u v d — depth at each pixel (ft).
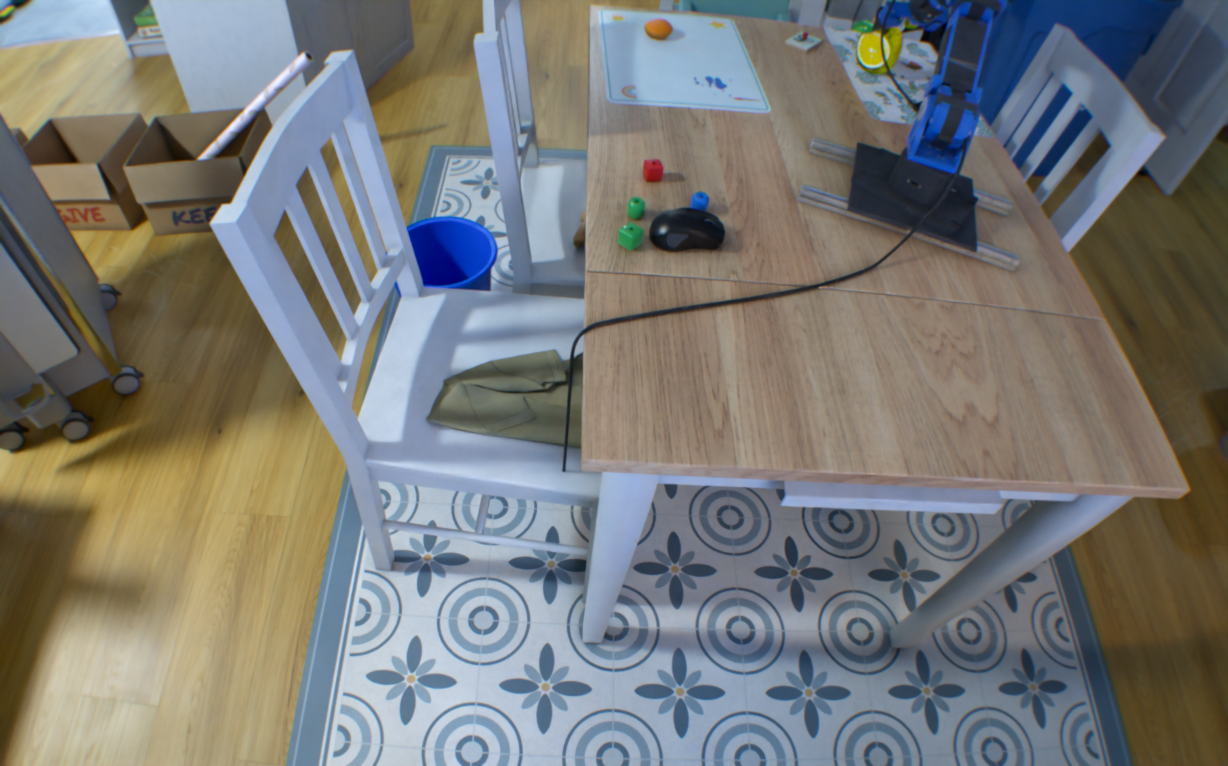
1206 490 5.341
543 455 3.571
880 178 3.245
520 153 4.375
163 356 5.830
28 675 4.246
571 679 4.421
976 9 2.732
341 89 2.950
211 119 6.593
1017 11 6.552
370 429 3.632
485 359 3.910
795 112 3.771
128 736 4.082
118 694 4.227
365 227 3.508
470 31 9.331
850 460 2.446
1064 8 6.195
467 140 7.688
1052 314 2.936
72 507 4.980
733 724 4.275
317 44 7.090
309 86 2.769
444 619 4.618
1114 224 7.498
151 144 6.456
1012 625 4.645
